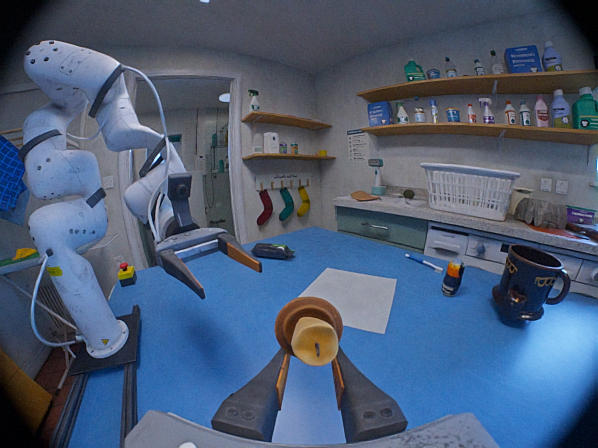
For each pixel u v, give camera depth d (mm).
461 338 227
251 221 1577
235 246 218
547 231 254
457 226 610
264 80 1354
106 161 688
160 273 576
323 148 1889
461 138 831
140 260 967
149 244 2076
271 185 1624
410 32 691
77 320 123
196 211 1791
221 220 2807
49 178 94
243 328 361
